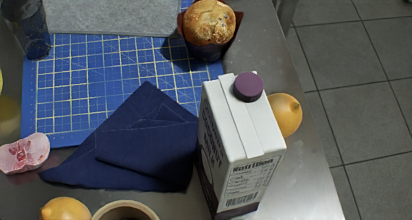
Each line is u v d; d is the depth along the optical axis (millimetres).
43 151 617
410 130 1679
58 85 694
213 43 656
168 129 657
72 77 702
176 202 623
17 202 607
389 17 1947
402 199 1544
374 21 1928
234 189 516
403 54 1852
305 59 1805
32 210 604
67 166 630
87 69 711
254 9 794
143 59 725
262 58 745
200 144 573
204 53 691
